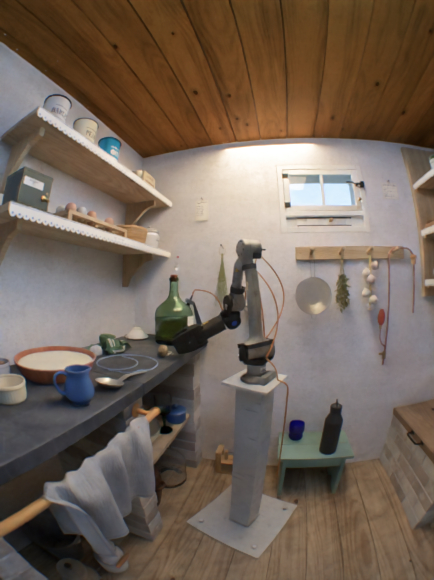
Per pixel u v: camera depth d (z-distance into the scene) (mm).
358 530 451
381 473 789
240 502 672
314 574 278
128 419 589
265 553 457
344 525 515
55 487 230
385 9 271
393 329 1010
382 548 279
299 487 874
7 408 330
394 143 1043
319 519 604
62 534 390
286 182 1215
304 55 607
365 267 1078
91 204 1025
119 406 502
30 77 529
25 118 454
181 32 534
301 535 528
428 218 954
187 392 1159
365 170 1096
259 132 1204
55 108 547
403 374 965
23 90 524
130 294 1355
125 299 1303
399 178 1036
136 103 913
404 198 1026
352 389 1041
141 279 1394
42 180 526
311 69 675
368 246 1060
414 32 302
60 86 686
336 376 1074
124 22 451
